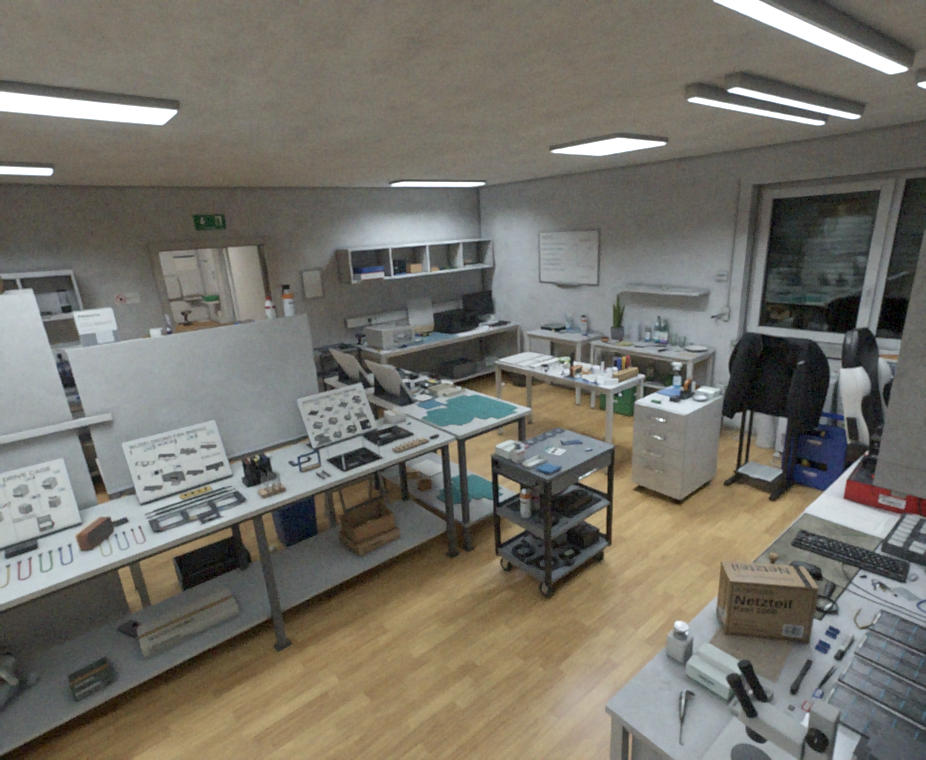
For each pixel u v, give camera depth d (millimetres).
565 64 1827
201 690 2555
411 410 3756
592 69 1907
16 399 2376
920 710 1468
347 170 4495
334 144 3162
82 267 4638
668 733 1428
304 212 5798
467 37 1512
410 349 6106
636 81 2112
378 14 1319
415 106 2313
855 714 1460
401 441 3215
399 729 2296
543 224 6542
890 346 4131
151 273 4978
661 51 1751
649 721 1464
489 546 3576
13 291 2518
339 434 3262
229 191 5271
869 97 2774
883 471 858
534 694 2431
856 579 1979
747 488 4135
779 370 3906
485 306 7415
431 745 2218
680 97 2448
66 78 1706
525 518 3068
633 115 2808
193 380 2832
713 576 3155
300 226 5800
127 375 2630
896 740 1268
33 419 2428
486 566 3367
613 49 1698
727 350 5140
